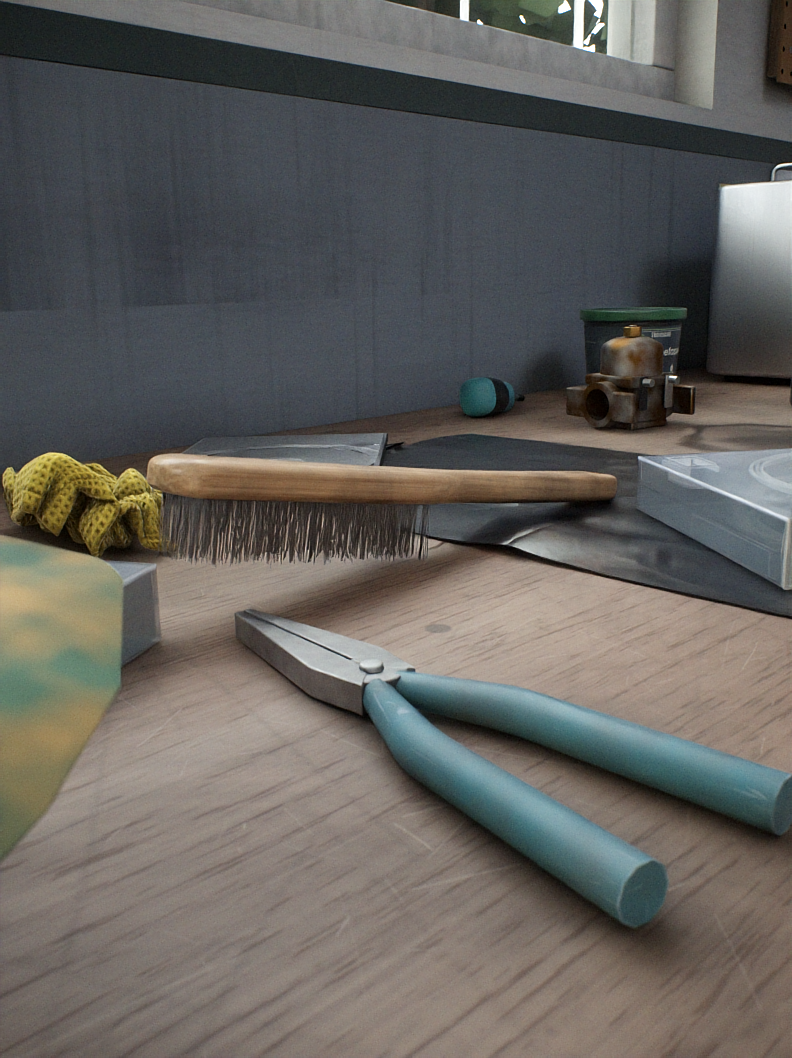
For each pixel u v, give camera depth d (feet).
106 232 2.165
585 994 0.536
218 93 2.307
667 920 0.596
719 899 0.614
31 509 1.328
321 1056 0.497
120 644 0.499
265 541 1.175
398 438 2.411
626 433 2.412
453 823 0.706
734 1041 0.501
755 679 0.944
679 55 3.895
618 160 3.455
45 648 0.480
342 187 2.609
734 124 3.977
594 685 0.938
